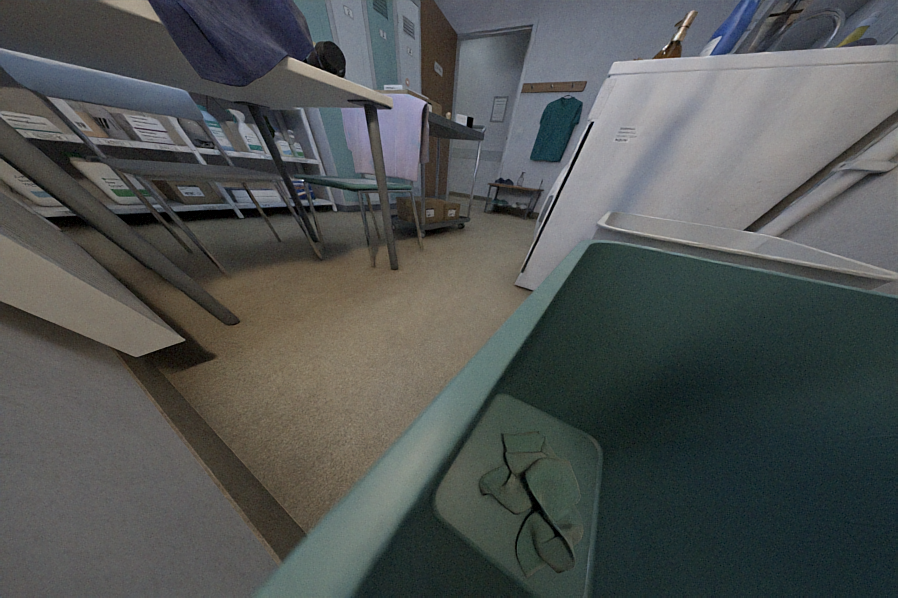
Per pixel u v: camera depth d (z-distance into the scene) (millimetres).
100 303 333
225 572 187
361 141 1015
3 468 150
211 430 399
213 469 298
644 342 258
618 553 273
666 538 240
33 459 168
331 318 722
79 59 536
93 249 957
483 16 2091
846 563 144
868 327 163
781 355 200
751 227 622
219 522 231
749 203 537
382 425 446
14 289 274
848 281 217
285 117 1700
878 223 341
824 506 166
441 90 2382
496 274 1191
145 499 199
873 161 374
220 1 368
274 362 550
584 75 2029
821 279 225
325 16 1315
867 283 213
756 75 426
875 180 388
